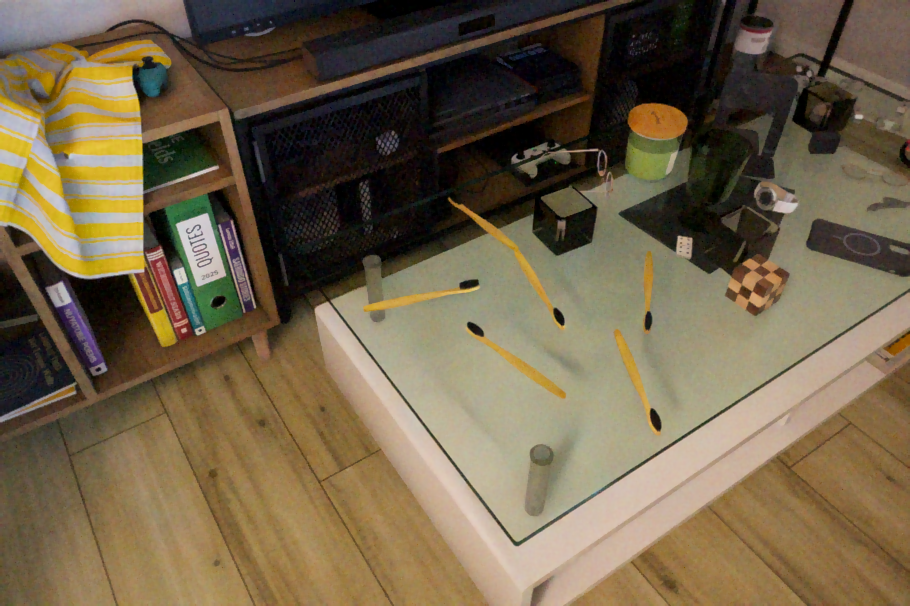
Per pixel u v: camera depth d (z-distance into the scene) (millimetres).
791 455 1408
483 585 1071
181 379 1552
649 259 1166
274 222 1463
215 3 1271
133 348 1432
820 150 1381
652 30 1844
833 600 1204
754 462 1251
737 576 1234
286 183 1431
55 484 1368
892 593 1212
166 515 1321
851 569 1242
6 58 1249
